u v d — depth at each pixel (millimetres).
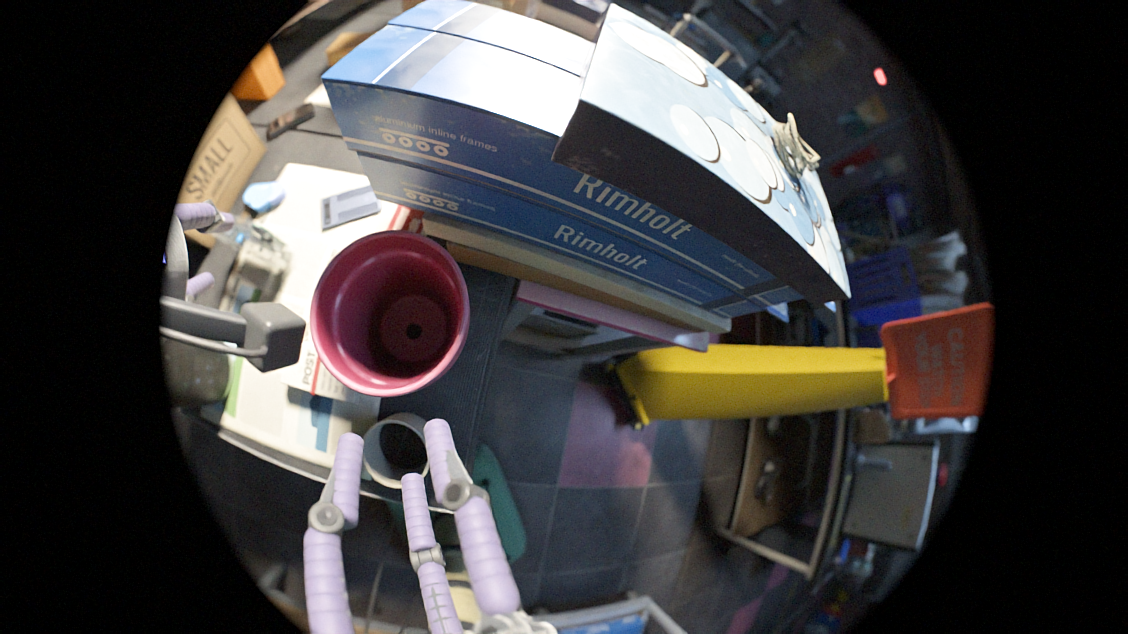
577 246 270
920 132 1729
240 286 195
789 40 1813
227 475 463
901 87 1397
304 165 249
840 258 210
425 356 283
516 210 225
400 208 307
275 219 226
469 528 73
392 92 108
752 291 280
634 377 1083
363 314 231
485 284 339
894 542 471
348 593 569
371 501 747
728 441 1503
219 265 179
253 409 184
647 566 1131
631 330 416
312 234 251
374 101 112
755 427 1378
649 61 129
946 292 535
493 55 135
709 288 300
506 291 350
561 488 1061
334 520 58
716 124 140
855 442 812
